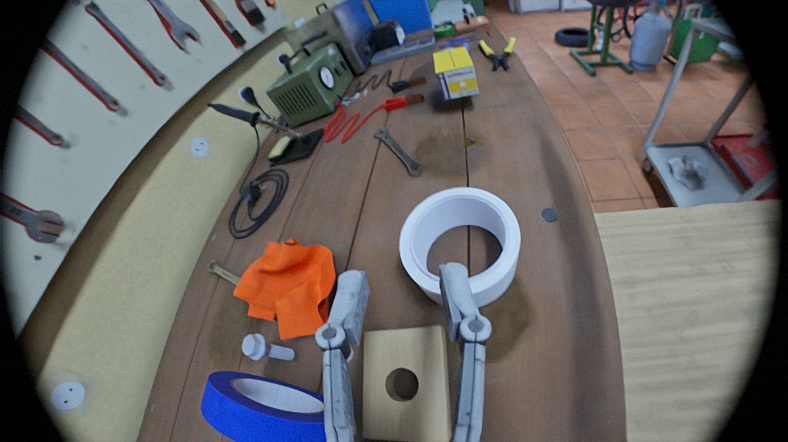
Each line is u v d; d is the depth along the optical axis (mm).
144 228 346
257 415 107
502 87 358
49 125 173
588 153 1179
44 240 166
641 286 181
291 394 189
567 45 1870
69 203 206
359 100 516
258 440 100
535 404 139
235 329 290
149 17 279
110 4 212
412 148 349
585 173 1126
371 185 338
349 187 353
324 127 503
